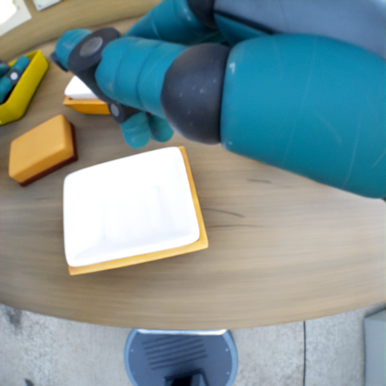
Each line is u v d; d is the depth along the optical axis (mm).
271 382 817
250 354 876
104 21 380
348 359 815
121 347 902
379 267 191
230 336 732
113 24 372
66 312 190
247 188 228
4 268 205
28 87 286
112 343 908
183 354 707
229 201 224
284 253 204
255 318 185
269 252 205
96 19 370
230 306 190
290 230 211
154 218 195
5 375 782
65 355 876
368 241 202
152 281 200
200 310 189
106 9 351
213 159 241
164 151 190
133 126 96
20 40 354
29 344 884
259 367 850
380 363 672
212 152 244
